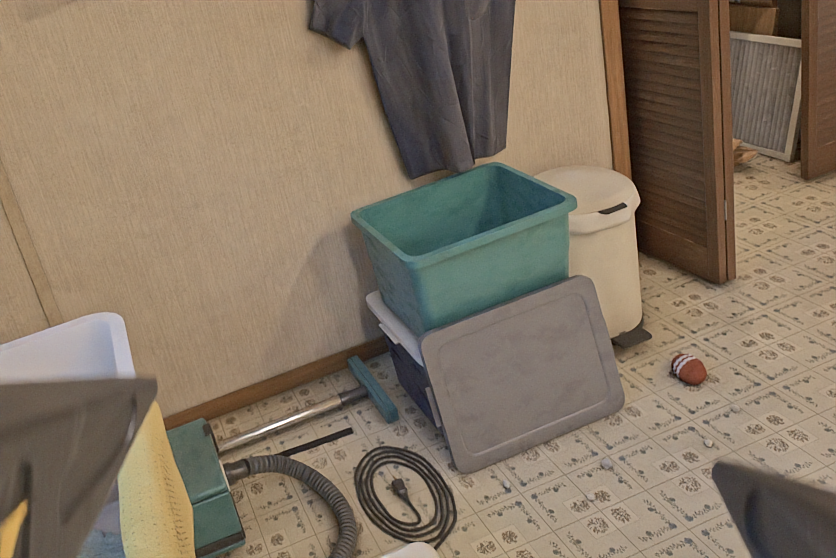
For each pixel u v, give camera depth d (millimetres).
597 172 2033
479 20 1973
